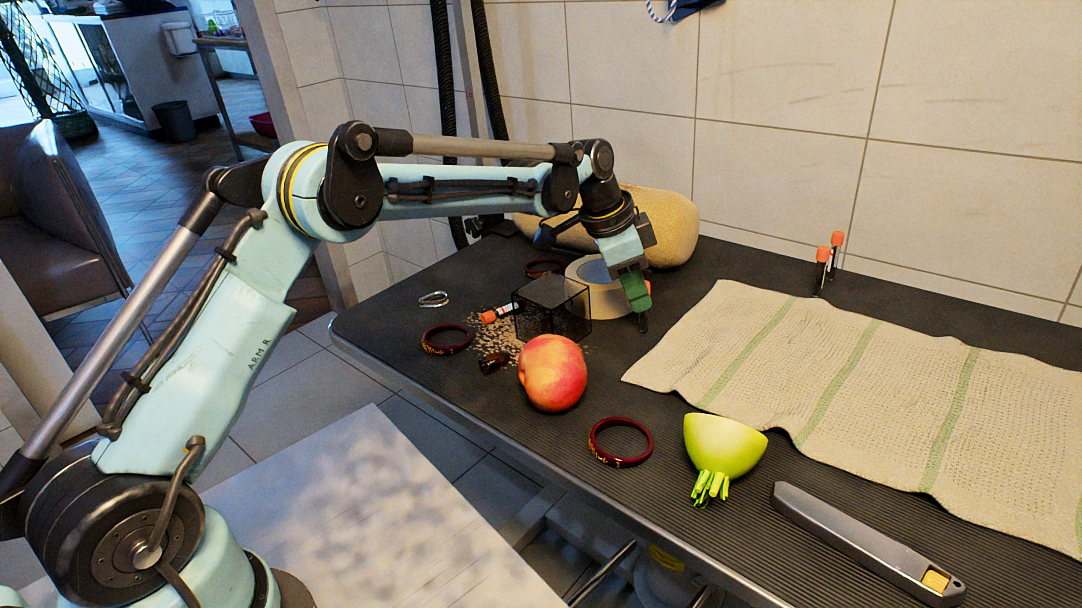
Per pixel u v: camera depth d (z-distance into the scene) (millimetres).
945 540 530
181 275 2593
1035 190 815
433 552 578
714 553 538
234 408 389
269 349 404
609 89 1202
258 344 394
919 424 644
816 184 1009
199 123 4973
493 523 1338
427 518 613
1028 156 804
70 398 382
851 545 514
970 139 838
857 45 879
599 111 1242
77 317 2345
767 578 513
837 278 922
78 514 332
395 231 2024
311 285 2403
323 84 1808
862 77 893
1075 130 762
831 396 693
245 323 384
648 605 1075
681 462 633
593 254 953
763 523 560
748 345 790
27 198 1741
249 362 392
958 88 822
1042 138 786
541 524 1280
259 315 389
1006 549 518
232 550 417
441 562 568
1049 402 656
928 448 612
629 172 1261
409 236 1977
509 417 717
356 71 1762
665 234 911
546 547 1273
